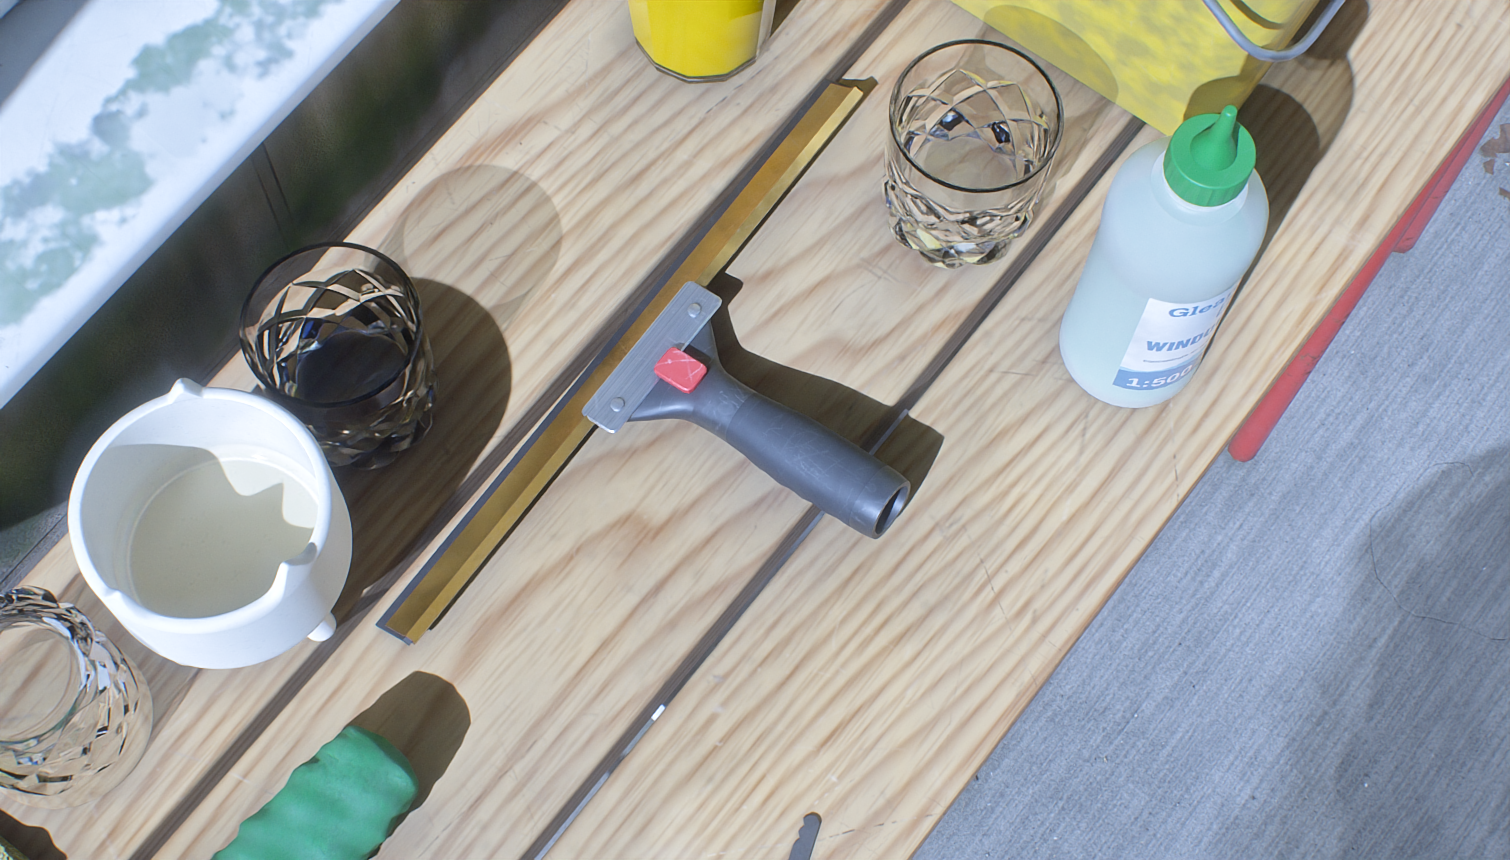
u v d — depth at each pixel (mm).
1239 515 1872
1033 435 1101
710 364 1089
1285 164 1155
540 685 1054
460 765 1040
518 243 1132
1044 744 1803
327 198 1165
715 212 1138
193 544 1028
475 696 1051
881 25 1200
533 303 1121
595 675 1056
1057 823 1781
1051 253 1135
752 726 1049
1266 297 1129
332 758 997
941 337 1119
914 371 1112
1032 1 1126
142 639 986
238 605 1019
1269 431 1833
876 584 1074
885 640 1064
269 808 995
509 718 1048
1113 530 1085
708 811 1035
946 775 1042
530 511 1083
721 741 1046
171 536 1029
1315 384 1914
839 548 1080
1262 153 1157
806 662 1060
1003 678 1059
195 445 1032
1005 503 1089
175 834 1027
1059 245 1137
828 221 1139
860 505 1046
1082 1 1095
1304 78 1172
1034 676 1059
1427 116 1166
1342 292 1147
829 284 1127
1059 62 1162
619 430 1098
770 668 1059
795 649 1062
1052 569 1078
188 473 1040
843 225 1139
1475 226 1968
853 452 1056
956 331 1124
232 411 998
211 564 1025
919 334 1119
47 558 1071
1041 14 1131
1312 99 1168
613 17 1178
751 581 1081
